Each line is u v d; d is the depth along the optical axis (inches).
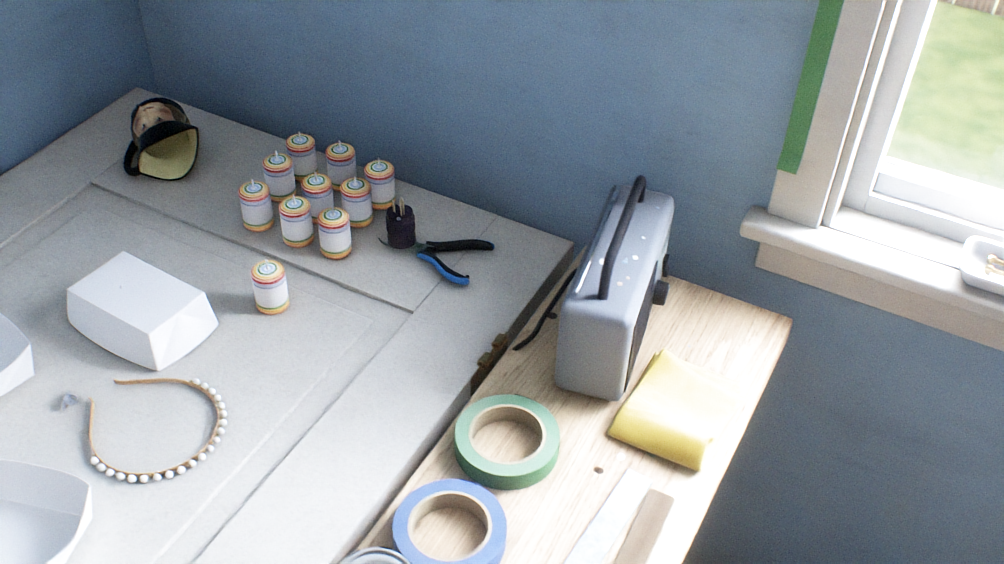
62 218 55.92
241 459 44.23
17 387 46.83
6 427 45.13
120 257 50.51
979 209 49.71
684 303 51.91
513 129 55.92
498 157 57.59
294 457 44.30
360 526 42.16
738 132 49.48
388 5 55.03
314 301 51.52
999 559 57.36
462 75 55.41
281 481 43.36
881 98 47.29
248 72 63.16
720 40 47.14
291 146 57.13
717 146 50.48
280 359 48.57
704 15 46.80
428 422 45.93
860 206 51.02
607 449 44.96
